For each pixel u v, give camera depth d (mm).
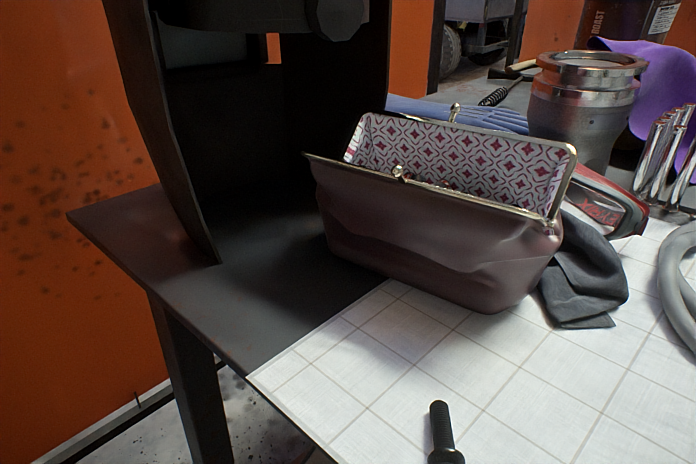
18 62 702
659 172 515
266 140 592
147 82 351
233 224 506
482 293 367
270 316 377
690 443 281
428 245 351
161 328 600
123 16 337
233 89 560
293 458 1211
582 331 359
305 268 434
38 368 885
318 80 550
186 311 383
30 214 786
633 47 630
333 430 286
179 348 599
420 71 1408
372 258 420
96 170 829
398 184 347
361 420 292
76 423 986
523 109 865
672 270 387
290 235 486
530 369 327
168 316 569
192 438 704
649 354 339
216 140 565
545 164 369
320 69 544
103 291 925
